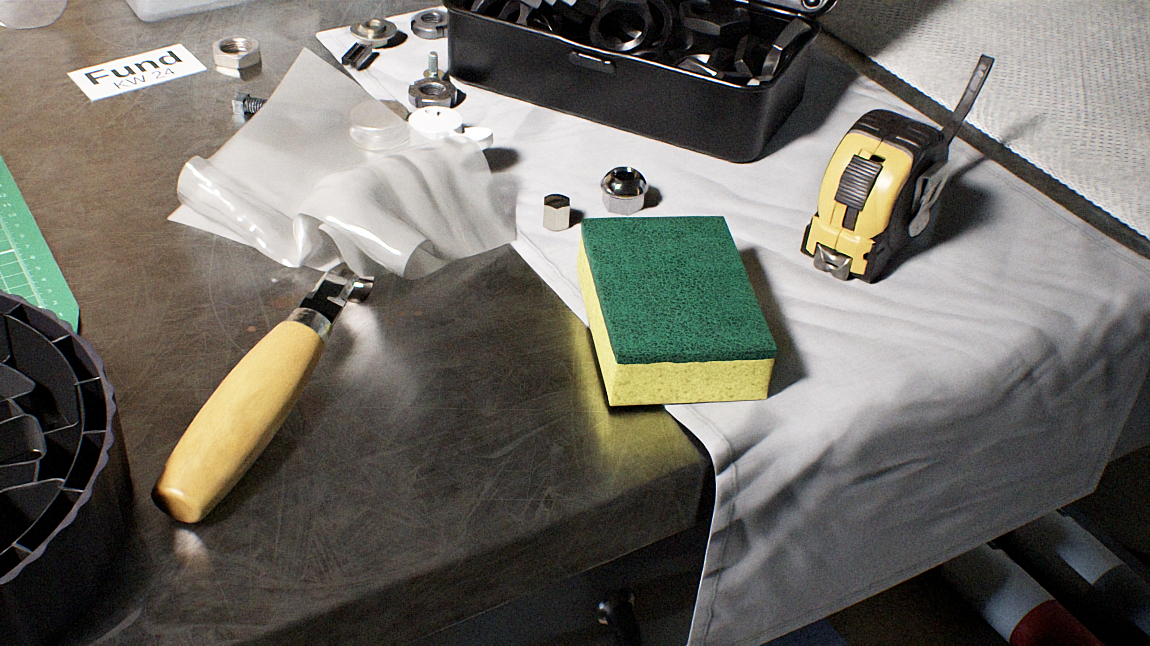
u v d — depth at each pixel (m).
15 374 0.566
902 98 0.824
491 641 0.628
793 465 0.599
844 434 0.606
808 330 0.646
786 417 0.596
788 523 0.624
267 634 0.500
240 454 0.543
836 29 0.886
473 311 0.649
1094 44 0.888
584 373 0.618
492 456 0.574
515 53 0.781
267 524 0.540
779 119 0.773
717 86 0.731
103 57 0.827
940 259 0.695
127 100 0.789
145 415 0.586
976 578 1.414
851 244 0.664
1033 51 0.870
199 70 0.816
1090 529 1.570
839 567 0.672
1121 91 0.837
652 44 0.828
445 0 0.787
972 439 0.664
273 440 0.577
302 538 0.535
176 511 0.533
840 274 0.676
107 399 0.525
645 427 0.592
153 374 0.606
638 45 0.821
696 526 0.658
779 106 0.763
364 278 0.654
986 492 0.706
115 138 0.757
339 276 0.625
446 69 0.829
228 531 0.537
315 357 0.586
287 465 0.566
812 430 0.597
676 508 0.585
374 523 0.543
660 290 0.613
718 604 0.636
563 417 0.595
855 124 0.666
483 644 0.626
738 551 0.617
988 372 0.640
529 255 0.685
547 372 0.617
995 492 0.711
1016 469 0.708
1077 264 0.695
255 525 0.540
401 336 0.633
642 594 0.669
